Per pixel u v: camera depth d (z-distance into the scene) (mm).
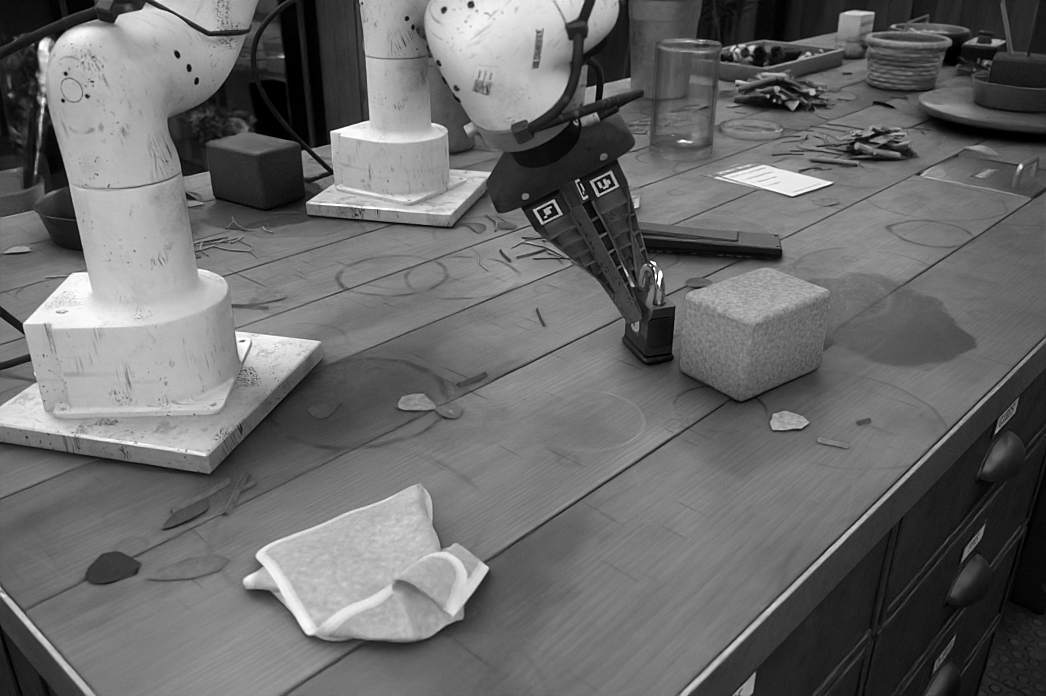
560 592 587
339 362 865
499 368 856
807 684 760
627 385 828
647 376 843
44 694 793
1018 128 1571
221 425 726
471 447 737
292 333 920
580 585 593
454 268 1075
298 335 916
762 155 1520
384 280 1042
